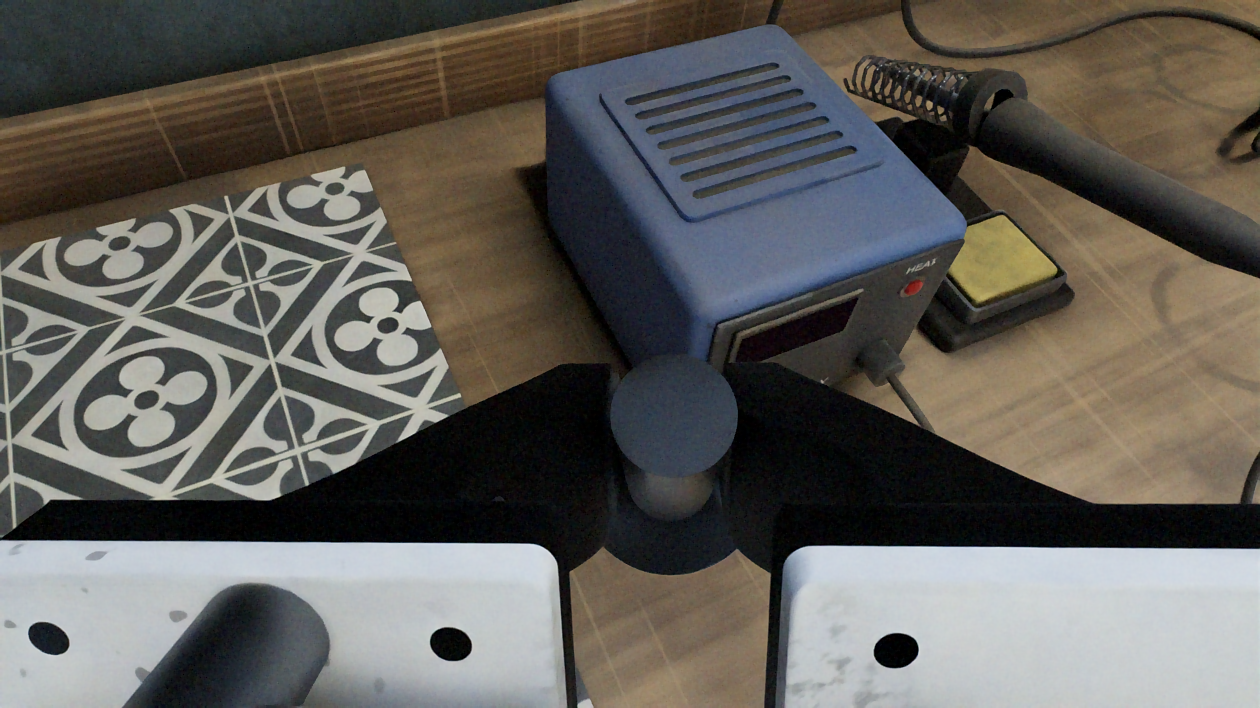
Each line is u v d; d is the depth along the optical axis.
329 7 0.407
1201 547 0.054
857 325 0.319
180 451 0.332
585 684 0.289
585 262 0.367
